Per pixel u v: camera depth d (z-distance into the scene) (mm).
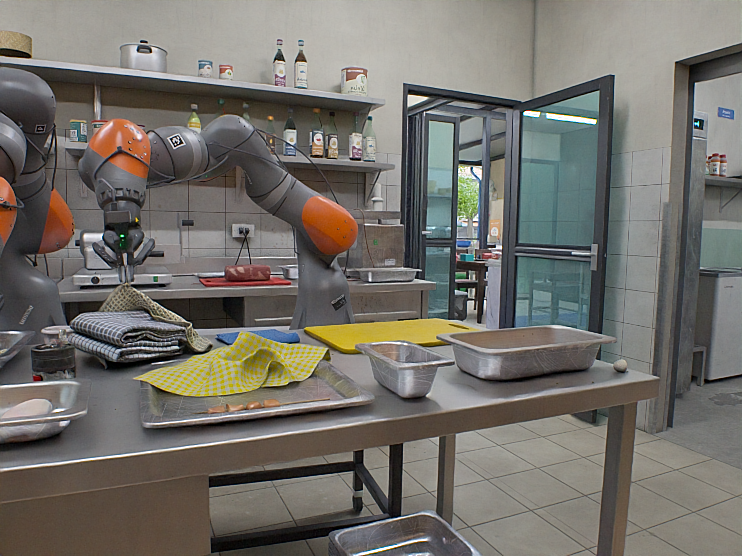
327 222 1634
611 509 1018
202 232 2951
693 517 2067
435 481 2384
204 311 2994
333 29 3151
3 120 1077
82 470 593
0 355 898
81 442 641
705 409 3394
